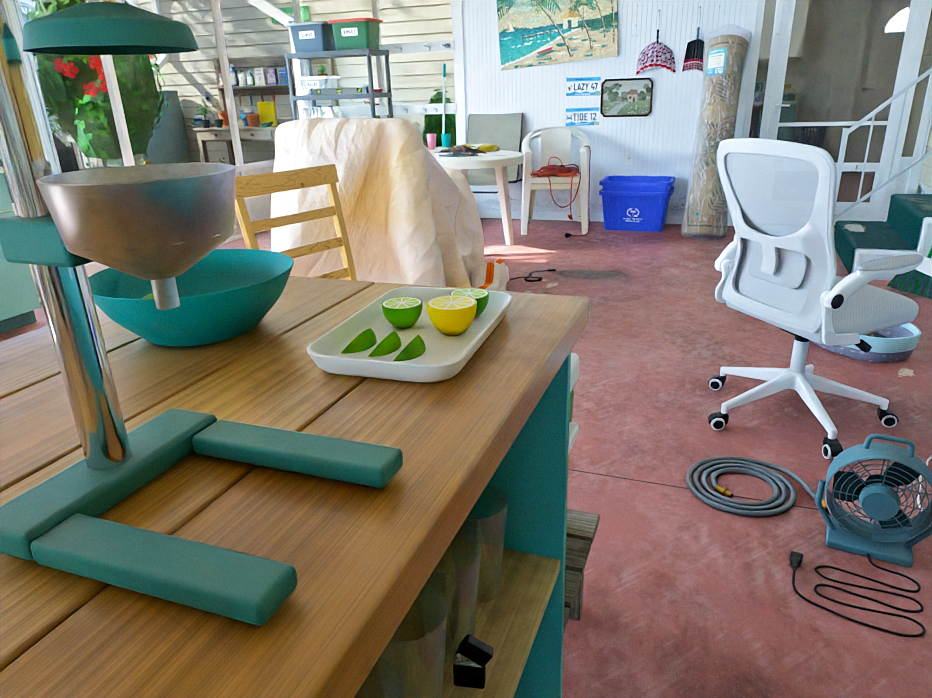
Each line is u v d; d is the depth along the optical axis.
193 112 8.482
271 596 0.363
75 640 0.364
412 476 0.507
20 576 0.415
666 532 1.918
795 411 2.586
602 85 5.847
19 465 0.542
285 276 0.807
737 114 5.580
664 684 1.435
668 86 5.694
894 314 2.222
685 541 1.878
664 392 2.782
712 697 1.402
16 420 0.620
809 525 1.927
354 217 3.300
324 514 0.465
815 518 1.957
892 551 1.778
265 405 0.632
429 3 6.995
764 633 1.558
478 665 0.801
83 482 0.465
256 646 0.356
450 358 0.716
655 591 1.697
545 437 0.961
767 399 2.691
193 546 0.401
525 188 5.723
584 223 5.749
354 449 0.504
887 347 2.947
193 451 0.539
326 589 0.395
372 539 0.437
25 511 0.435
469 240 4.188
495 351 0.742
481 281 4.091
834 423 2.487
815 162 1.954
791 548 1.836
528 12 5.848
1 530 0.418
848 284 2.051
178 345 0.780
